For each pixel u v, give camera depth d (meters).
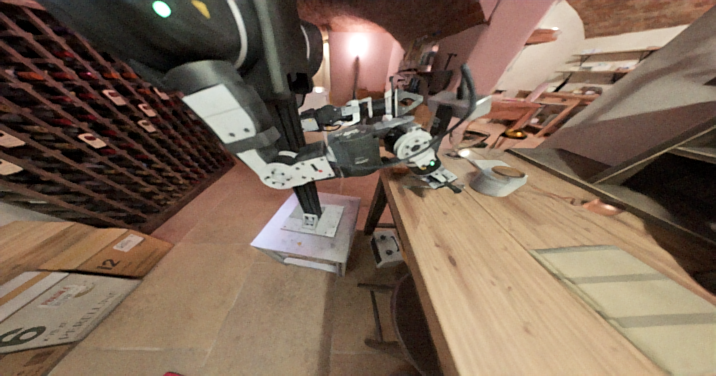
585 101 2.400
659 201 0.319
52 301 0.604
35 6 0.691
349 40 2.830
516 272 0.216
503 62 1.088
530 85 3.381
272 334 0.703
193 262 0.967
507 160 0.502
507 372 0.143
